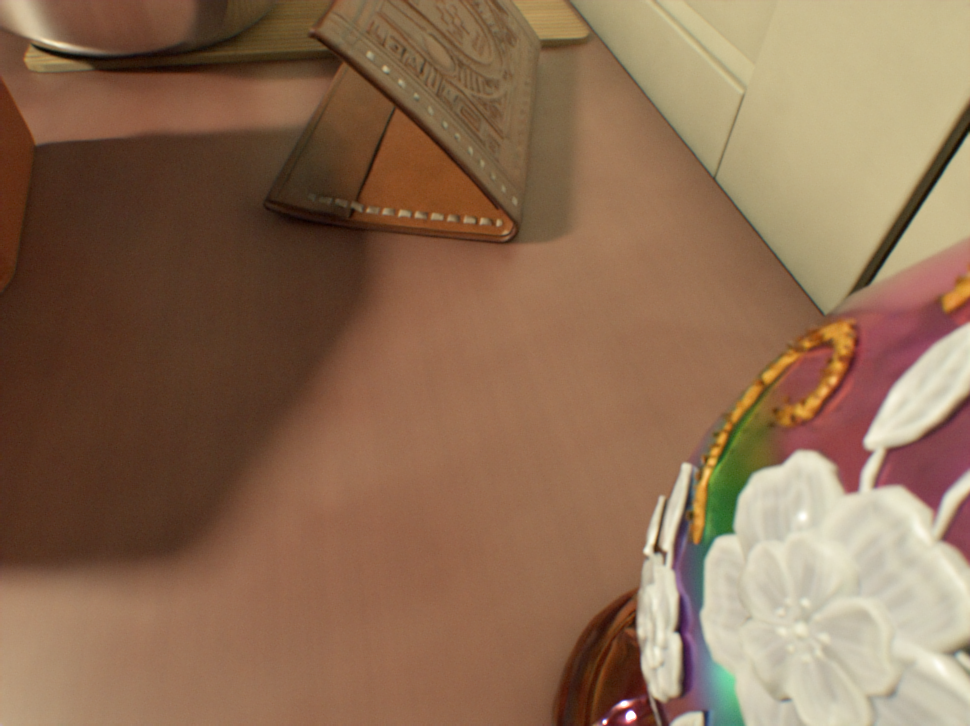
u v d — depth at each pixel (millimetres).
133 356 190
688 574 62
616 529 161
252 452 170
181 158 262
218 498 161
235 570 149
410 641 141
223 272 217
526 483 169
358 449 173
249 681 133
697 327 212
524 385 191
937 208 176
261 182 253
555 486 169
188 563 149
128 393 181
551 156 278
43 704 128
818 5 208
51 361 187
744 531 53
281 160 265
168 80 306
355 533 157
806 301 224
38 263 215
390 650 139
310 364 192
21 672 132
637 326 211
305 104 297
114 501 159
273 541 154
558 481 170
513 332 206
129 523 155
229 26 316
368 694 133
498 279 222
